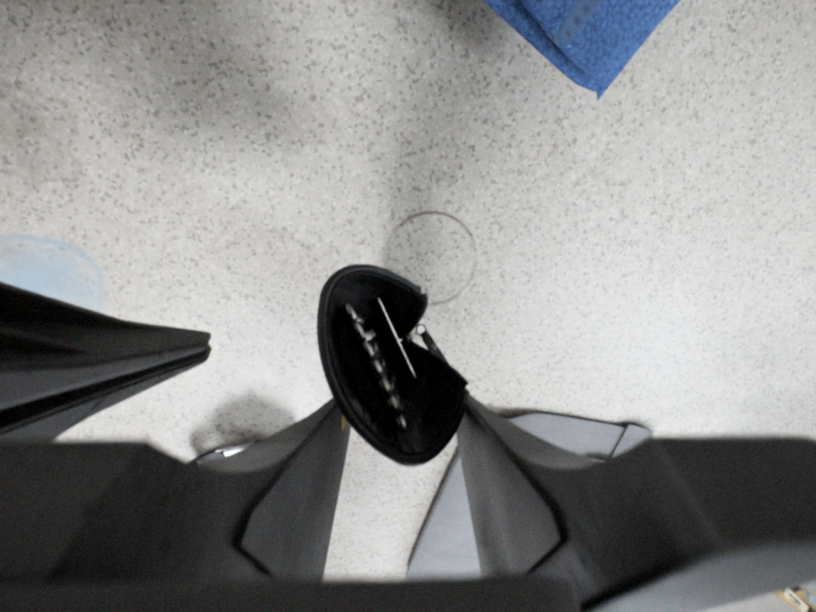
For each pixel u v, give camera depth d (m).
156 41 0.200
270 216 0.234
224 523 0.051
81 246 0.227
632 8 0.164
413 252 0.251
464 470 0.129
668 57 0.230
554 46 0.175
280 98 0.214
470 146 0.234
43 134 0.207
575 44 0.166
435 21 0.211
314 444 0.091
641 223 0.262
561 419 0.303
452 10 0.210
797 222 0.275
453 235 0.250
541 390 0.297
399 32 0.211
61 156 0.211
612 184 0.251
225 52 0.205
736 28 0.229
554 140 0.238
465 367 0.283
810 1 0.229
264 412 0.276
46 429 0.097
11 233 0.221
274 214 0.234
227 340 0.256
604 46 0.168
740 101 0.243
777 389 0.323
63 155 0.211
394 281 0.125
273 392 0.272
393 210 0.241
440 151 0.233
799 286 0.293
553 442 0.307
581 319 0.281
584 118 0.236
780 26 0.232
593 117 0.236
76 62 0.199
